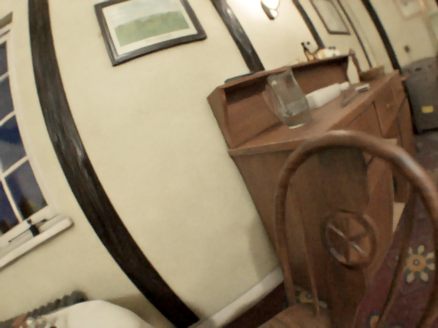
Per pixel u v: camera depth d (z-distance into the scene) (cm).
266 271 92.4
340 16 142.5
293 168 29.6
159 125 72.1
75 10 53.7
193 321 73.5
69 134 56.5
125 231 64.6
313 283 33.5
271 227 82.1
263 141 60.3
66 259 53.8
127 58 64.4
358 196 21.2
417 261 51.6
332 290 28.6
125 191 66.2
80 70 58.1
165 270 71.0
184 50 76.3
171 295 70.3
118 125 65.5
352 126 44.1
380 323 17.6
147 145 70.1
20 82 45.7
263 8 95.4
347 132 19.8
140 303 65.2
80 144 58.5
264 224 87.6
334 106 61.3
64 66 54.8
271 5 100.2
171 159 73.9
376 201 52.0
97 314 29.0
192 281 75.6
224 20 84.0
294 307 40.9
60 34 52.2
